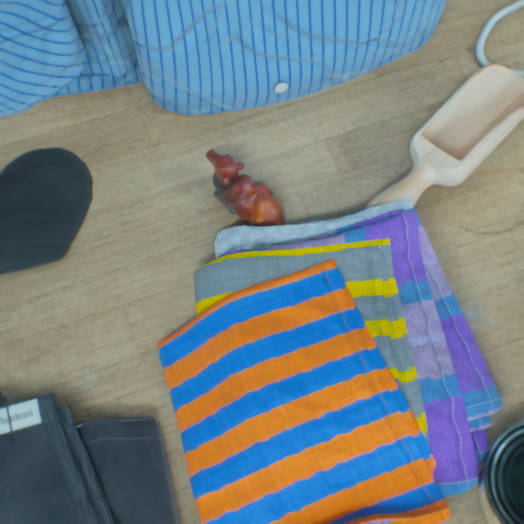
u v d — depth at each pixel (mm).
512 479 648
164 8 697
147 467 666
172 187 794
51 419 665
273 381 668
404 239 717
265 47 773
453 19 874
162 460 669
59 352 726
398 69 848
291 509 648
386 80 843
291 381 669
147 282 753
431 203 784
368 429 655
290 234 743
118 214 782
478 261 758
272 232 743
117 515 646
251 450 658
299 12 759
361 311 699
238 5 736
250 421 662
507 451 656
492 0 883
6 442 655
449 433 665
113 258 763
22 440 656
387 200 748
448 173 756
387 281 710
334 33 779
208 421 679
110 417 701
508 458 654
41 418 665
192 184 795
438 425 666
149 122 825
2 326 736
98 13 692
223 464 664
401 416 658
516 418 698
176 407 696
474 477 667
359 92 837
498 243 766
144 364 720
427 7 794
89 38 733
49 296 748
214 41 743
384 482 651
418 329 696
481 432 679
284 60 787
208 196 789
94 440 666
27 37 678
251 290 695
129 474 659
